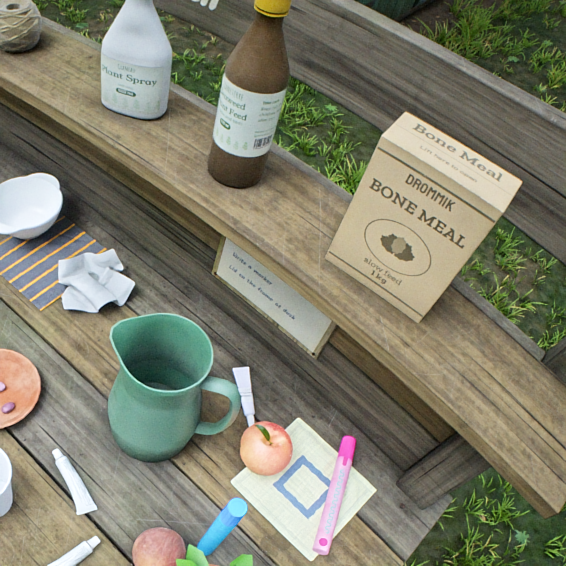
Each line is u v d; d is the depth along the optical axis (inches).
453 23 111.01
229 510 24.18
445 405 18.60
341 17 17.60
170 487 32.69
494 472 67.14
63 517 32.23
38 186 39.57
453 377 18.88
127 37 21.06
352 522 31.44
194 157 23.43
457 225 15.67
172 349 29.84
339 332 29.53
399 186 16.28
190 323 27.21
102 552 31.38
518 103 15.05
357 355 29.51
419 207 16.28
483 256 81.46
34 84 25.99
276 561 30.85
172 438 30.03
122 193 36.78
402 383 27.96
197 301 37.62
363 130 93.63
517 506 65.19
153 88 22.77
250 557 24.12
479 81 15.52
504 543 63.42
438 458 27.75
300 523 31.47
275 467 30.55
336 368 31.64
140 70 22.04
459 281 21.70
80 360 36.12
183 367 31.12
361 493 32.05
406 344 19.46
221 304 36.66
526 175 16.25
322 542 30.06
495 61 104.73
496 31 109.57
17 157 43.85
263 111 18.85
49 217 39.95
